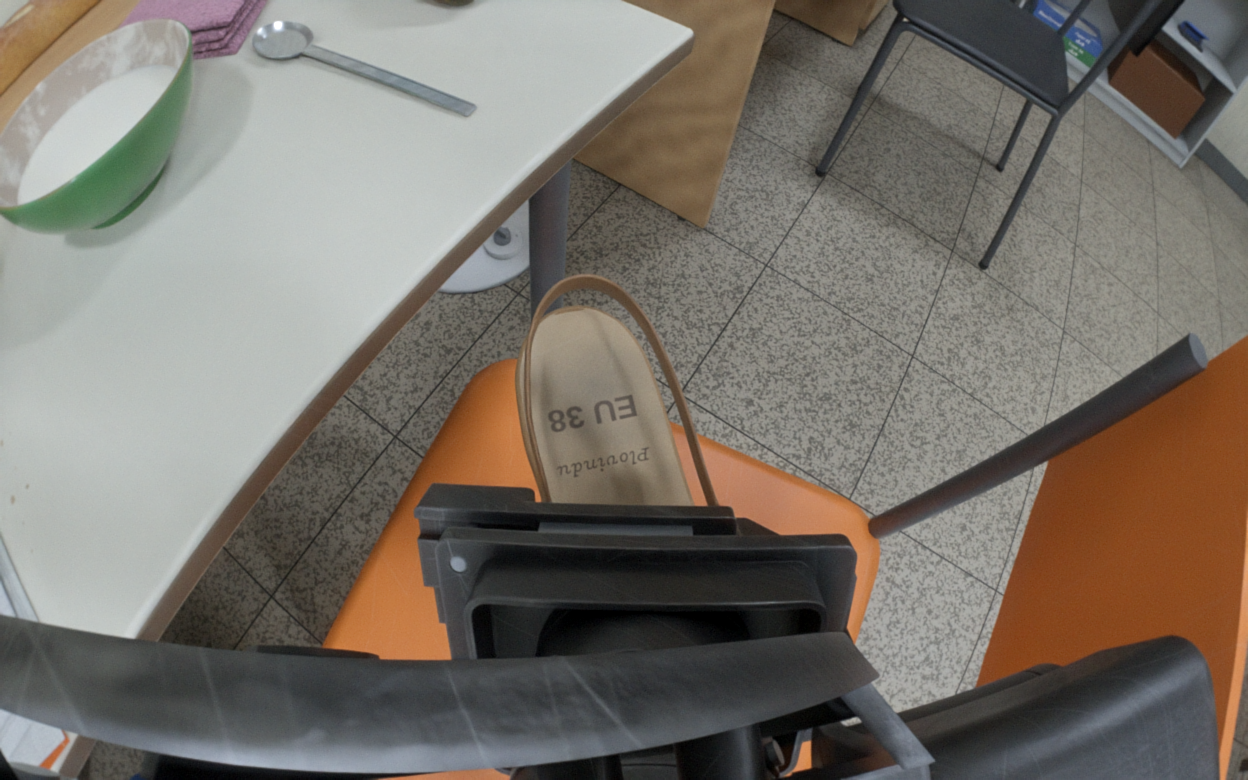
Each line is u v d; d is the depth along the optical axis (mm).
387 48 355
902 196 1420
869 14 1579
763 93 1524
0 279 245
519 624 164
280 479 944
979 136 1604
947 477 1099
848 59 1670
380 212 294
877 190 1415
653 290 1200
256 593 853
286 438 243
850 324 1224
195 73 335
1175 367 260
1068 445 343
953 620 975
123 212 272
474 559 159
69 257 259
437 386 1059
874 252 1321
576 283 256
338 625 457
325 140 313
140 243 269
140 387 235
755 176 1375
